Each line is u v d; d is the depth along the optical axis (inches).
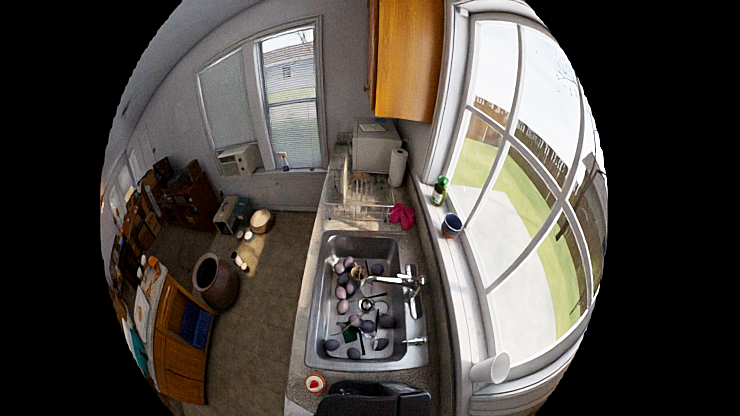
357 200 41.60
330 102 54.49
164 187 67.07
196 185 63.00
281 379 38.55
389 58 21.87
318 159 71.62
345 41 39.49
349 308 32.24
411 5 14.04
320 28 35.30
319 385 15.67
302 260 71.37
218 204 83.56
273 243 76.54
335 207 41.10
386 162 47.34
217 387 27.38
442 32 16.53
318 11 31.11
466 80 18.58
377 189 45.81
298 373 18.16
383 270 36.29
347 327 27.37
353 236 35.54
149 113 32.32
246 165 66.25
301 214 89.40
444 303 21.91
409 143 45.00
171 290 25.83
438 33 16.90
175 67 25.43
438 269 25.91
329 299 33.29
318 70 46.05
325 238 34.98
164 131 48.24
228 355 39.36
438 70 21.87
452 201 28.00
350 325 28.81
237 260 63.93
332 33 37.39
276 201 87.30
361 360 23.41
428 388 16.01
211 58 33.53
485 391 7.82
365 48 41.03
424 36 17.98
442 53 18.48
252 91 48.69
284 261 70.53
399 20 16.67
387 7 15.12
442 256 22.72
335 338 28.04
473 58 14.88
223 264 54.04
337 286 33.82
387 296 33.90
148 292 16.48
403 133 51.67
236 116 55.78
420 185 33.71
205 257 50.75
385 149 44.68
